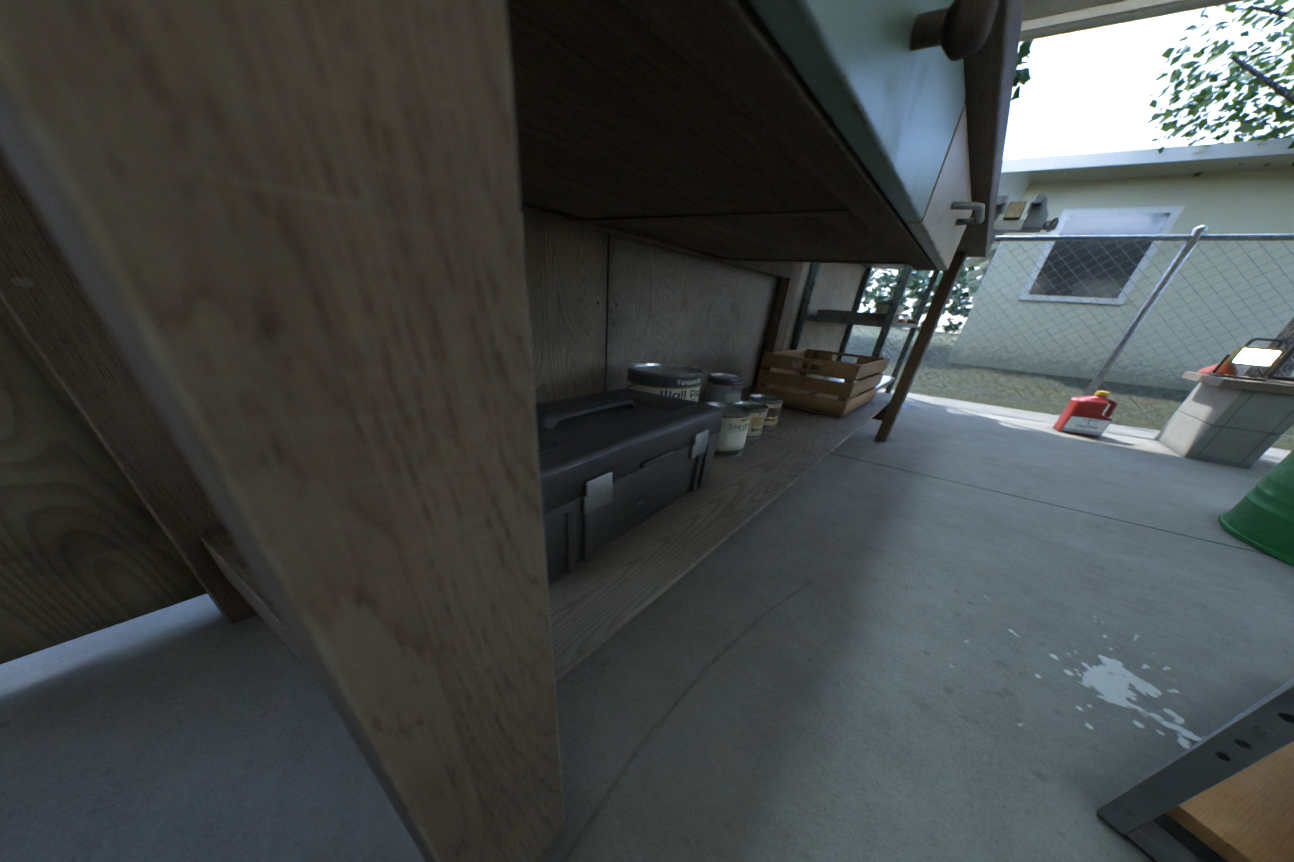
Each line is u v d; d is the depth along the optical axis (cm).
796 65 19.5
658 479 56.0
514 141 11.4
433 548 14.4
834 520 97.2
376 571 13.0
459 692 18.4
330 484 11.0
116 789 37.3
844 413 125.6
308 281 9.1
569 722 46.4
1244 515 106.0
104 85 6.3
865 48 20.7
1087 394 241.7
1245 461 167.3
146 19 6.4
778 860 36.1
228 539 49.2
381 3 8.3
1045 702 53.7
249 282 8.4
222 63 7.1
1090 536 99.5
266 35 7.4
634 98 26.7
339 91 8.3
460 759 20.4
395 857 34.4
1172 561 91.1
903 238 56.9
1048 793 43.1
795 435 105.2
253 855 33.8
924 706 51.8
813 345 230.0
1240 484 146.7
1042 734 49.4
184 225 7.4
